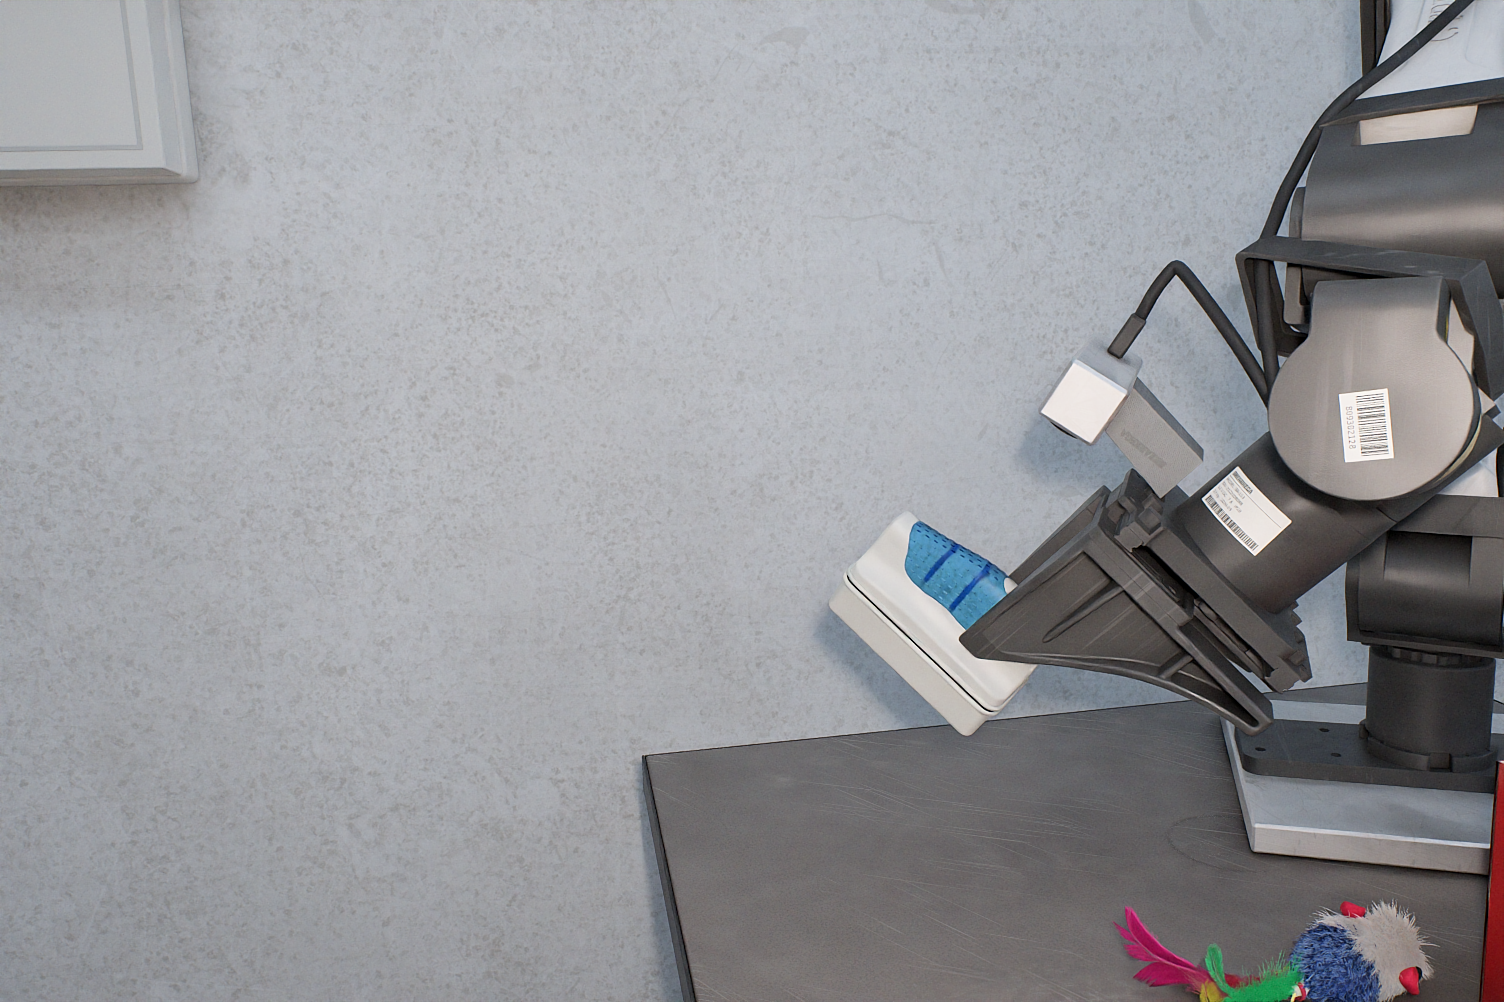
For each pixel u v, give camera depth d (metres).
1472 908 0.540
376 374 0.883
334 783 0.927
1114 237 0.968
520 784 0.953
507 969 0.977
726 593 0.958
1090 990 0.488
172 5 0.799
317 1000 0.952
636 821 0.976
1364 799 0.621
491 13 0.857
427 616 0.919
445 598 0.919
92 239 0.834
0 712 0.874
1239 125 0.971
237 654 0.898
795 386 0.941
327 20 0.838
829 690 0.987
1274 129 0.977
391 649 0.918
